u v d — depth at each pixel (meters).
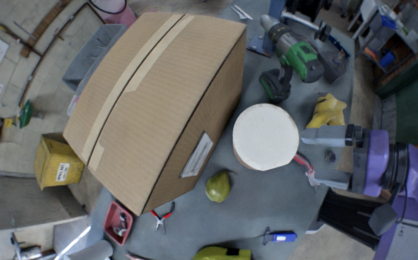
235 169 0.424
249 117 0.317
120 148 0.173
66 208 1.129
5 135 0.527
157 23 0.215
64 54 0.920
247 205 0.400
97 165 0.174
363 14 0.826
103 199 0.457
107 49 0.972
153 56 0.196
